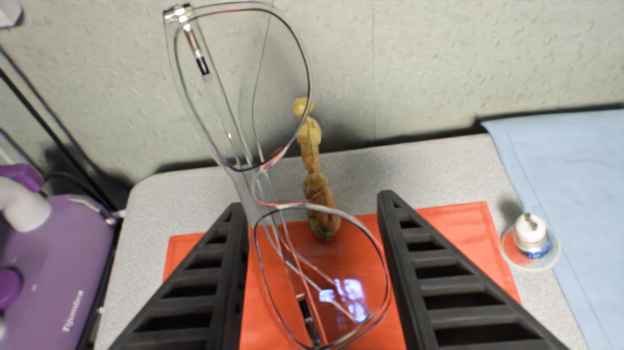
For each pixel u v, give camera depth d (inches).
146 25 17.88
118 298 16.91
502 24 18.72
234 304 4.94
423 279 4.77
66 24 17.65
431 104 22.23
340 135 23.69
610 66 20.85
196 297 4.81
